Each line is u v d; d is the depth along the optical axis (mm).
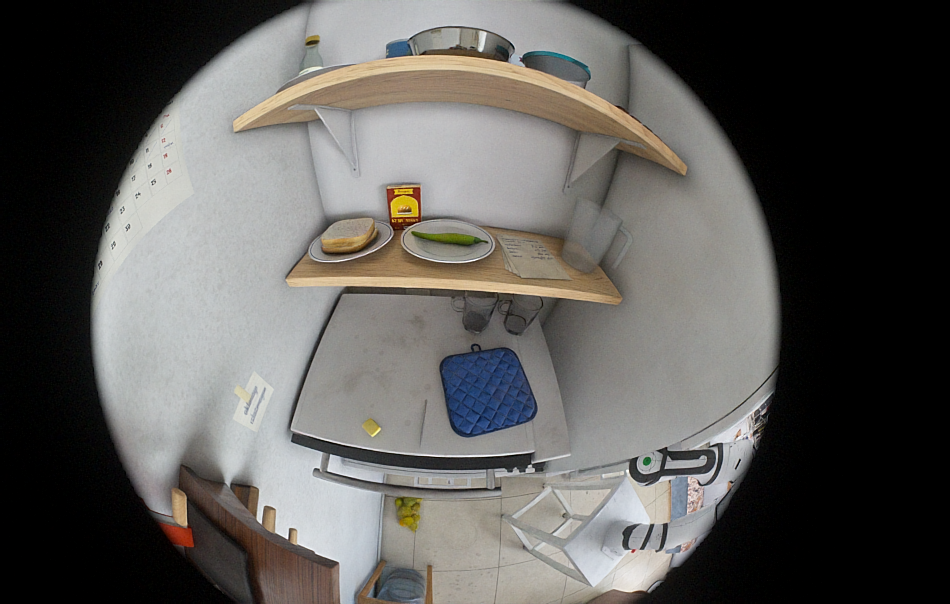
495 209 448
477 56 103
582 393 472
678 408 162
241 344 239
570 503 952
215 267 175
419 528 928
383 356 461
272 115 127
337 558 344
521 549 764
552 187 380
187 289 129
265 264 285
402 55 137
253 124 122
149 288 65
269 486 232
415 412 379
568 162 322
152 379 65
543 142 301
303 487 340
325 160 348
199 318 154
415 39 87
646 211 236
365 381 418
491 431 347
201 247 142
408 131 313
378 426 347
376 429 342
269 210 264
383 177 396
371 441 336
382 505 993
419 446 336
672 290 204
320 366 434
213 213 146
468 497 294
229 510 69
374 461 317
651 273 255
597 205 386
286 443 325
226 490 115
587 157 265
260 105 93
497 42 78
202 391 149
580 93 92
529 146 315
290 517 250
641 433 235
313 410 364
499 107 253
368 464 577
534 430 351
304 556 67
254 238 245
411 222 438
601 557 236
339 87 119
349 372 430
